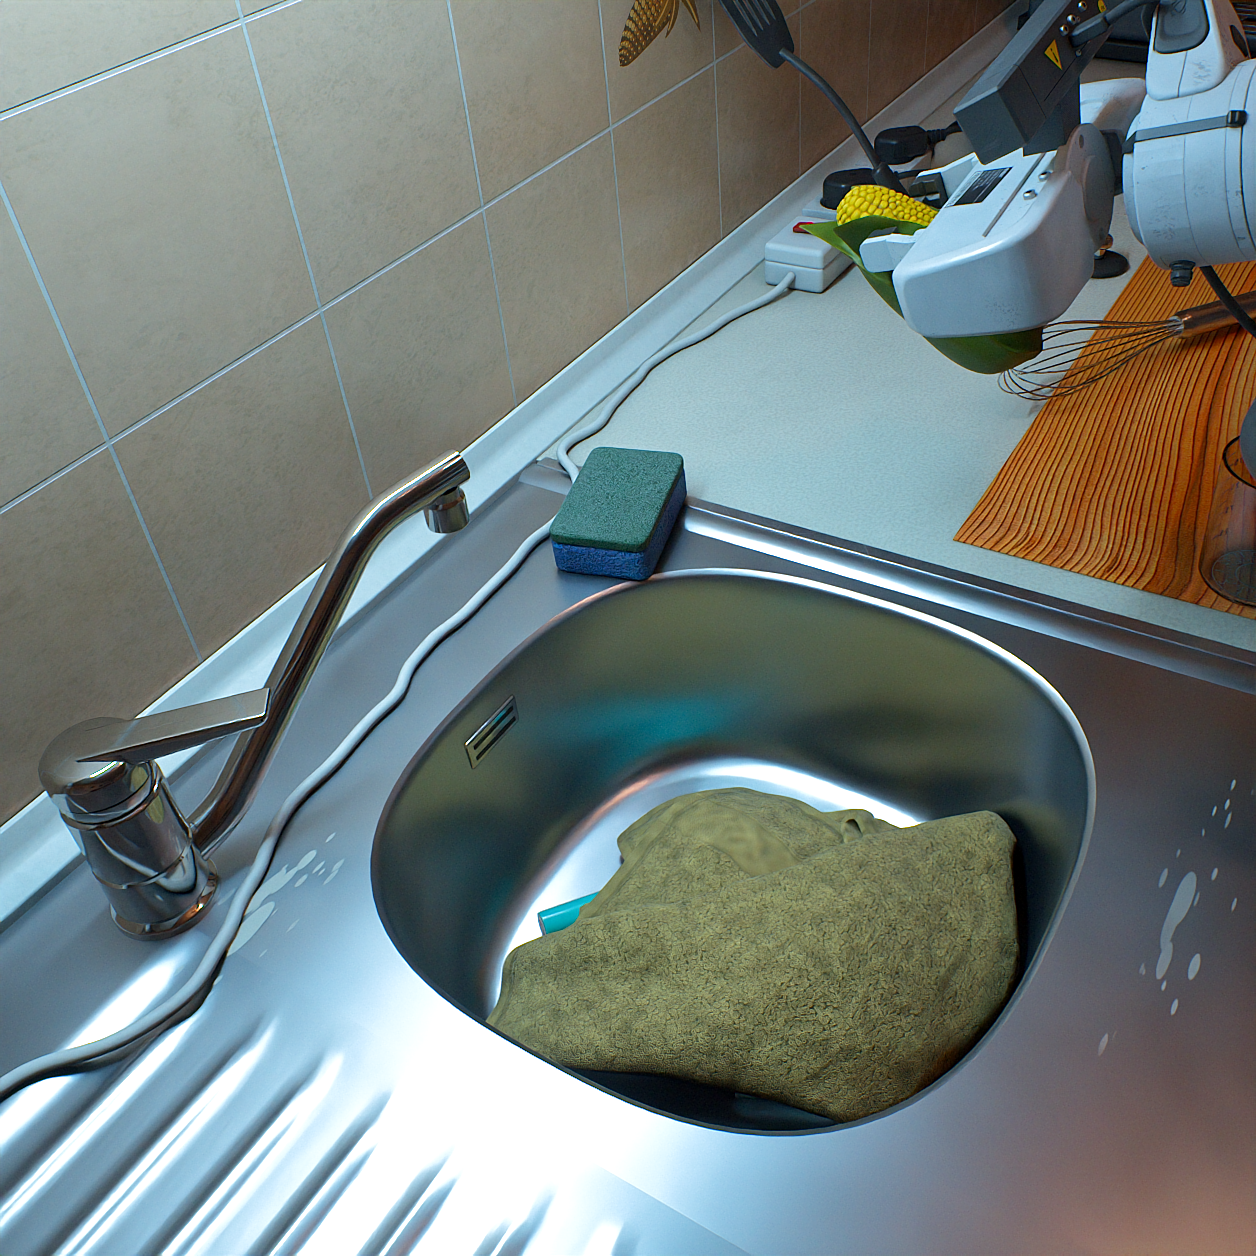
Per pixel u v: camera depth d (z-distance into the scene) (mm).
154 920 589
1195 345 914
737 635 796
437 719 693
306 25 634
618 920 675
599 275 930
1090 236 601
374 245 721
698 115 982
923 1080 629
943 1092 499
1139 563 730
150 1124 526
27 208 537
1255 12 1355
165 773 670
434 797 691
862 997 632
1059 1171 471
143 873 569
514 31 770
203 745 686
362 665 735
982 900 684
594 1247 470
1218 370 884
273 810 652
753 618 785
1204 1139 475
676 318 1012
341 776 666
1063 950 544
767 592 769
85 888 624
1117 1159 472
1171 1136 477
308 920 595
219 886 614
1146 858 577
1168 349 913
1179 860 574
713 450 870
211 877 613
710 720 838
